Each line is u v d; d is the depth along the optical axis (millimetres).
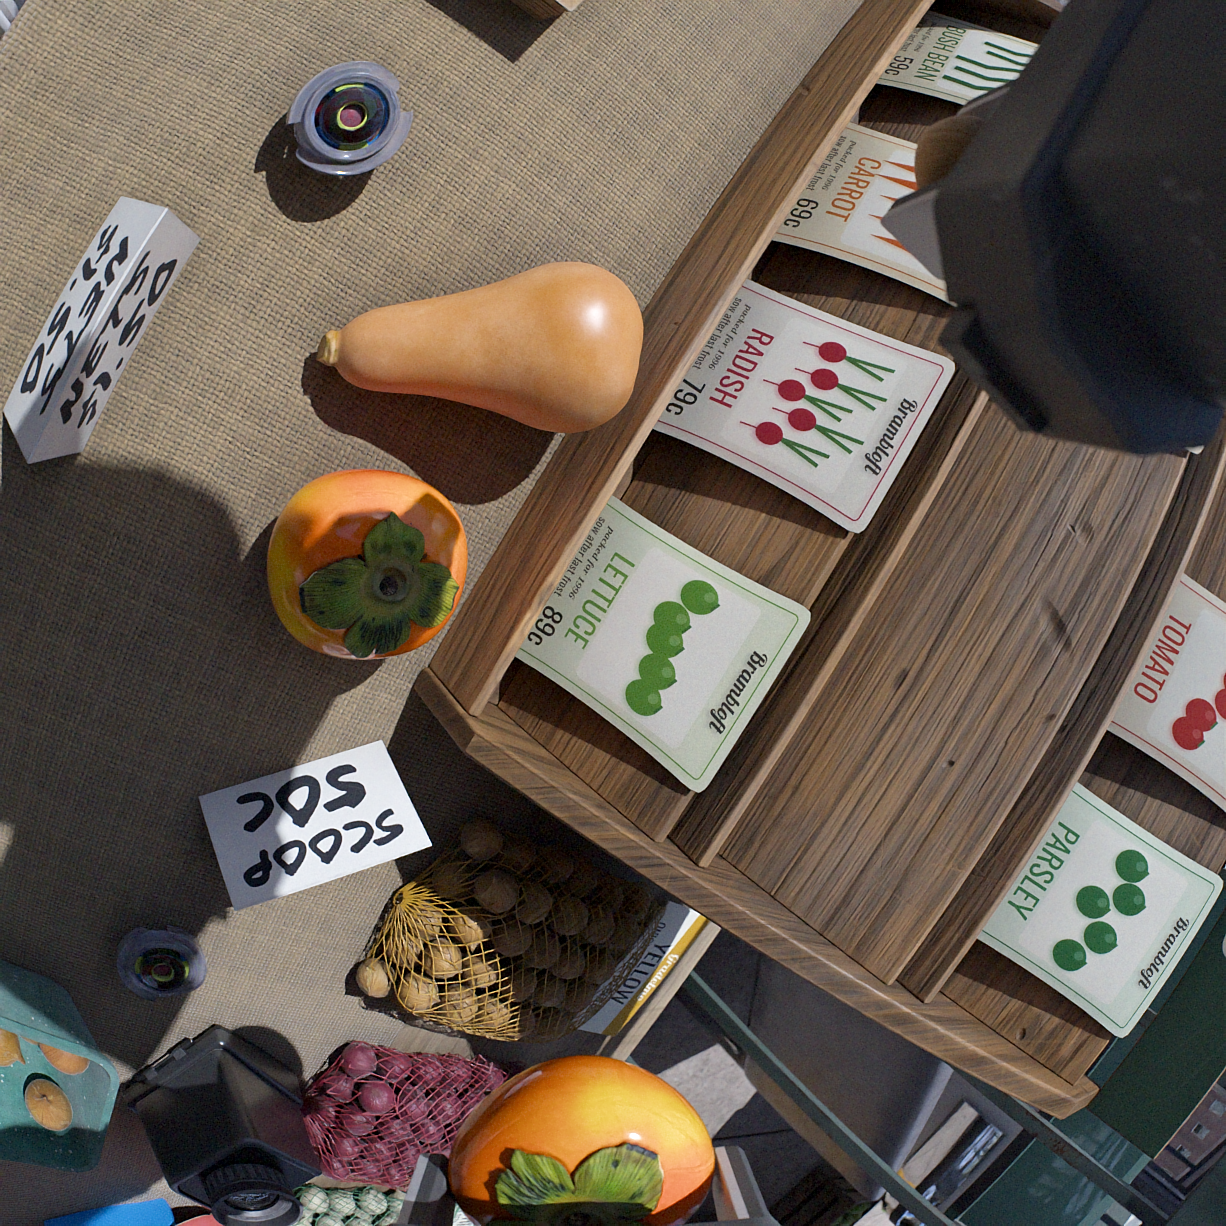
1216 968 309
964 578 360
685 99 358
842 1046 1343
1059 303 101
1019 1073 305
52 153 226
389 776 394
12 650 296
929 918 331
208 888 385
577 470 380
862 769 364
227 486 326
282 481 338
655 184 370
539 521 386
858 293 365
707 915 336
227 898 393
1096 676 333
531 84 321
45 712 313
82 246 254
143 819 355
